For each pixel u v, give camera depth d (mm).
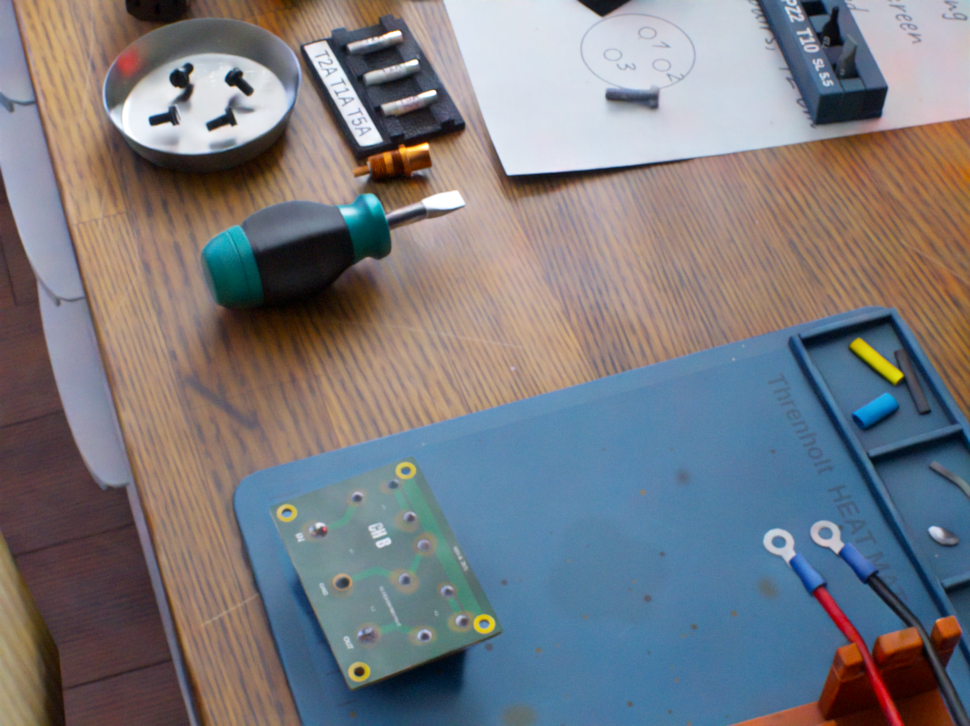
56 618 1336
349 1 651
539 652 479
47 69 626
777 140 610
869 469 515
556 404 533
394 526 488
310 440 526
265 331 552
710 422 529
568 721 467
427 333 553
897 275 572
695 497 512
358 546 484
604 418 529
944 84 630
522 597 490
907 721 464
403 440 523
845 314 557
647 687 473
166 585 495
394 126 601
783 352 547
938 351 553
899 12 655
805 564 463
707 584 494
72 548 1375
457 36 640
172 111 597
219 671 477
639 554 500
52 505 1400
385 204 587
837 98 606
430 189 591
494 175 596
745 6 654
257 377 540
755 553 501
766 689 473
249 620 487
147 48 618
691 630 485
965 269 575
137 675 1307
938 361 550
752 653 480
